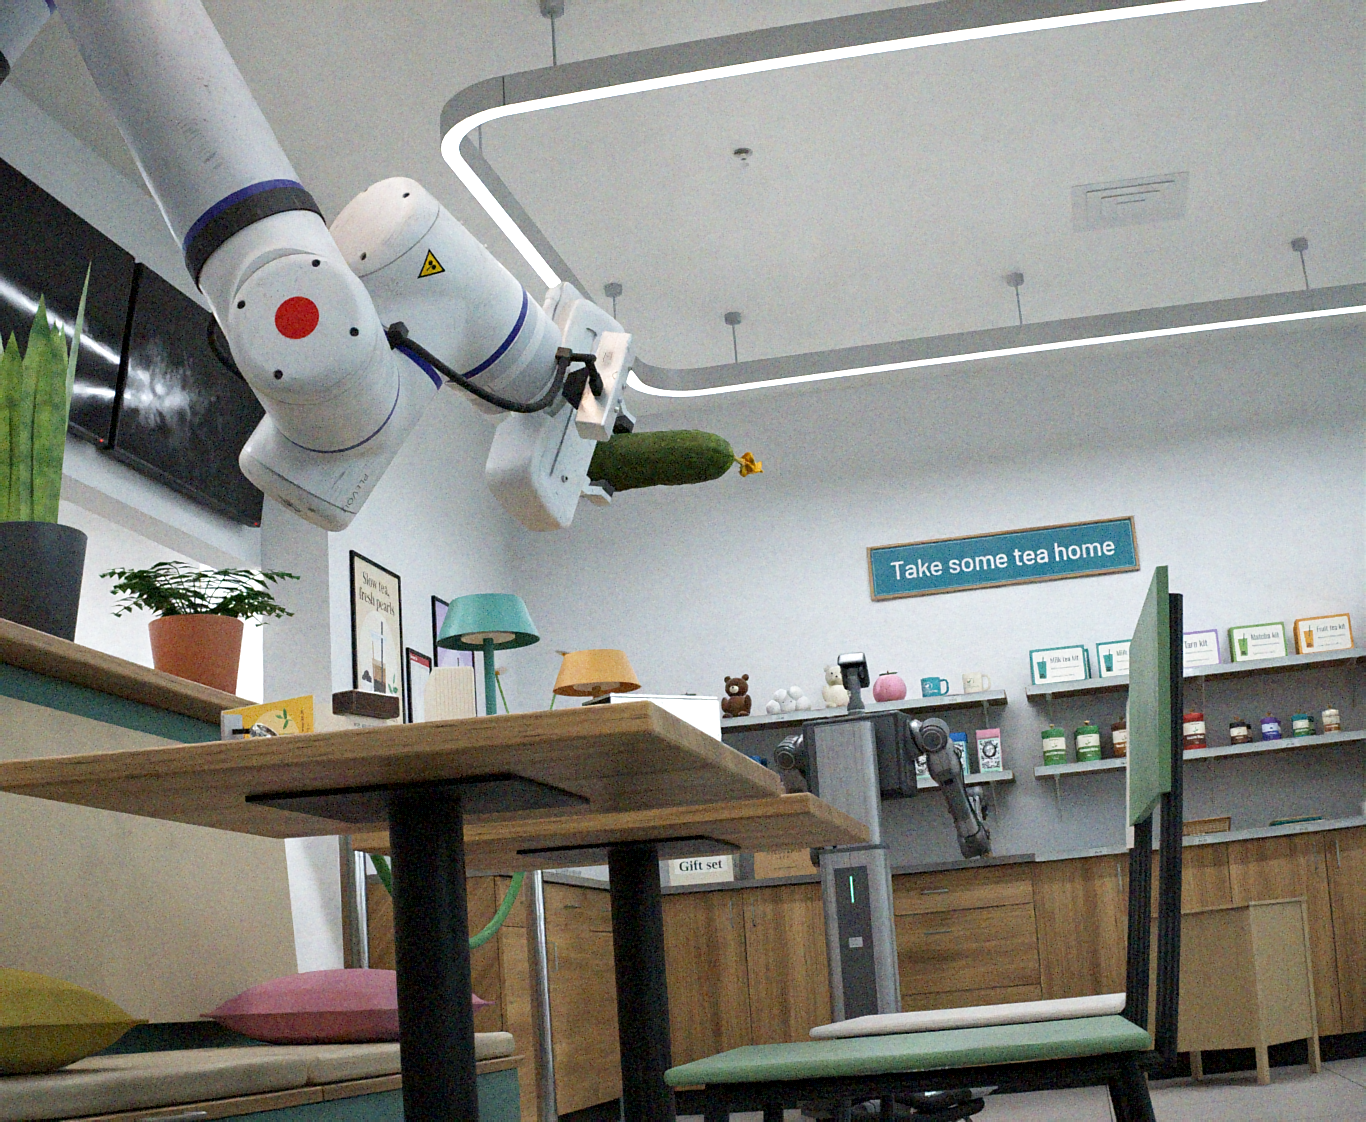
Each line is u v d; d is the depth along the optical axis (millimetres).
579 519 7859
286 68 4701
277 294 1159
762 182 5638
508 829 2233
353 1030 2511
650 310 6668
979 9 4179
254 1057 2051
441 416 7186
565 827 2216
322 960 5591
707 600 7646
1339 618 6788
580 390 1433
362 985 2539
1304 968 5940
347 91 4859
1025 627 7303
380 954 5592
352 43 4605
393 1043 2469
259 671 7049
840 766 6128
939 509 7492
